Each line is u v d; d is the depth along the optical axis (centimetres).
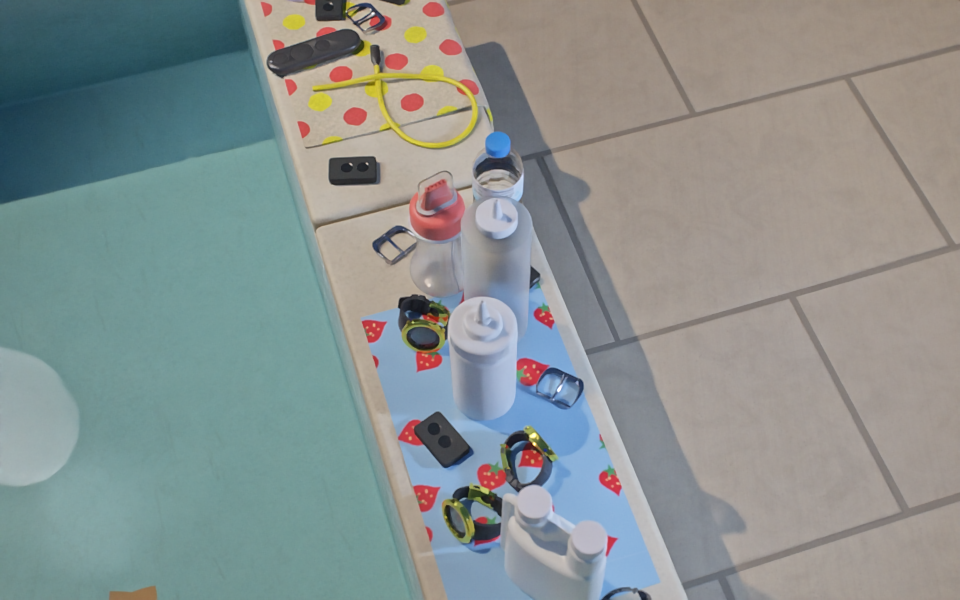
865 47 222.6
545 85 218.1
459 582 117.2
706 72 219.5
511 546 109.0
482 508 121.2
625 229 201.5
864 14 227.0
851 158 209.2
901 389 186.1
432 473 123.1
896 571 171.0
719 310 193.4
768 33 224.5
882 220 202.4
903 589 169.6
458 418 126.4
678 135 211.9
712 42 223.3
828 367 188.2
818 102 215.8
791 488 177.4
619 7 228.1
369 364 129.8
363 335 131.7
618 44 223.2
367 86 149.6
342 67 151.3
